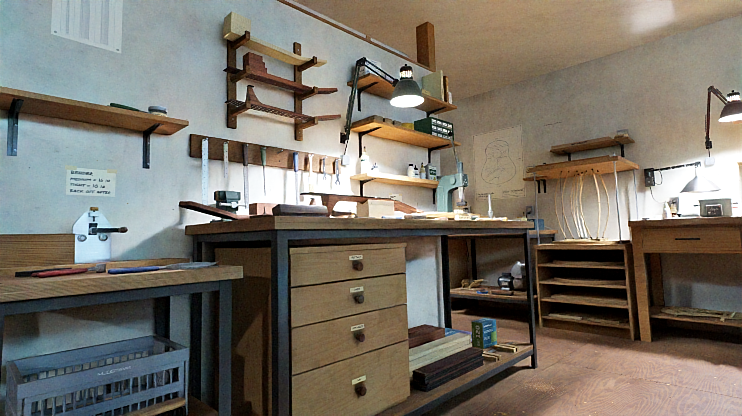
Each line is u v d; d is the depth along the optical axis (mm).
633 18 3216
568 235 4046
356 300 1507
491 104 4696
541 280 3600
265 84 2061
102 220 1416
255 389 1439
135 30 1647
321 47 2349
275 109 1913
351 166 2446
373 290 1582
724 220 2698
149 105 1661
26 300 906
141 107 1639
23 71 1388
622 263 3289
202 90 1824
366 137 2559
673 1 2999
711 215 2856
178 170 1722
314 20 2327
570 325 3395
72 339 1425
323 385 1376
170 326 1653
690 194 3388
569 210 4048
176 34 1762
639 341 3023
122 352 1380
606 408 1899
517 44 3586
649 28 3384
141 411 1100
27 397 987
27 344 1341
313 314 1369
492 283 4601
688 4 3047
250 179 1959
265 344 1404
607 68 3861
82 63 1509
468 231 2056
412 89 1995
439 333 2517
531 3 2956
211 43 1872
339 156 2383
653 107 3592
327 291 1419
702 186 3072
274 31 2125
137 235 1592
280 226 1235
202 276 1155
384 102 2709
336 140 2376
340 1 2859
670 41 3527
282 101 2126
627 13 3139
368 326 1548
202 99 1821
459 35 3392
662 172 3527
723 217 2703
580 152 3998
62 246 1319
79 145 1482
